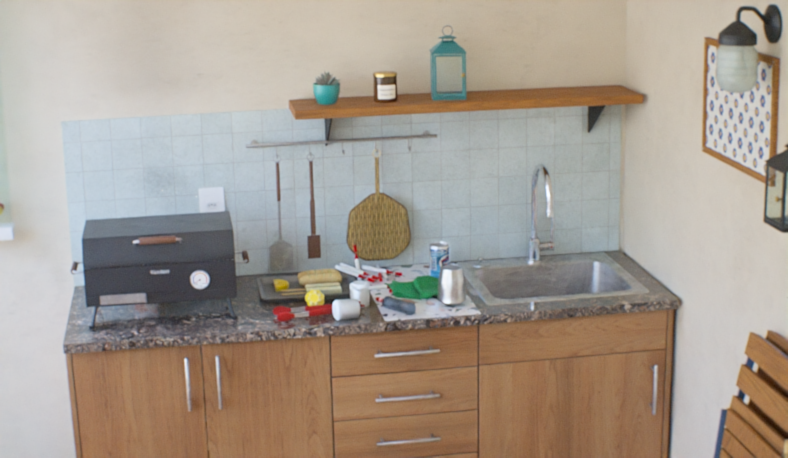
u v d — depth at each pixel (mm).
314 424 4177
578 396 4293
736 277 3801
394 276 4547
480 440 4278
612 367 4287
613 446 4358
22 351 4551
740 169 3690
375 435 4217
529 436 4301
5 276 4479
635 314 4254
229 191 4520
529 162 4658
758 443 3339
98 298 4057
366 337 4133
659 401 4344
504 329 4197
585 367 4272
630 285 4382
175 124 4437
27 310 4519
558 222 4728
